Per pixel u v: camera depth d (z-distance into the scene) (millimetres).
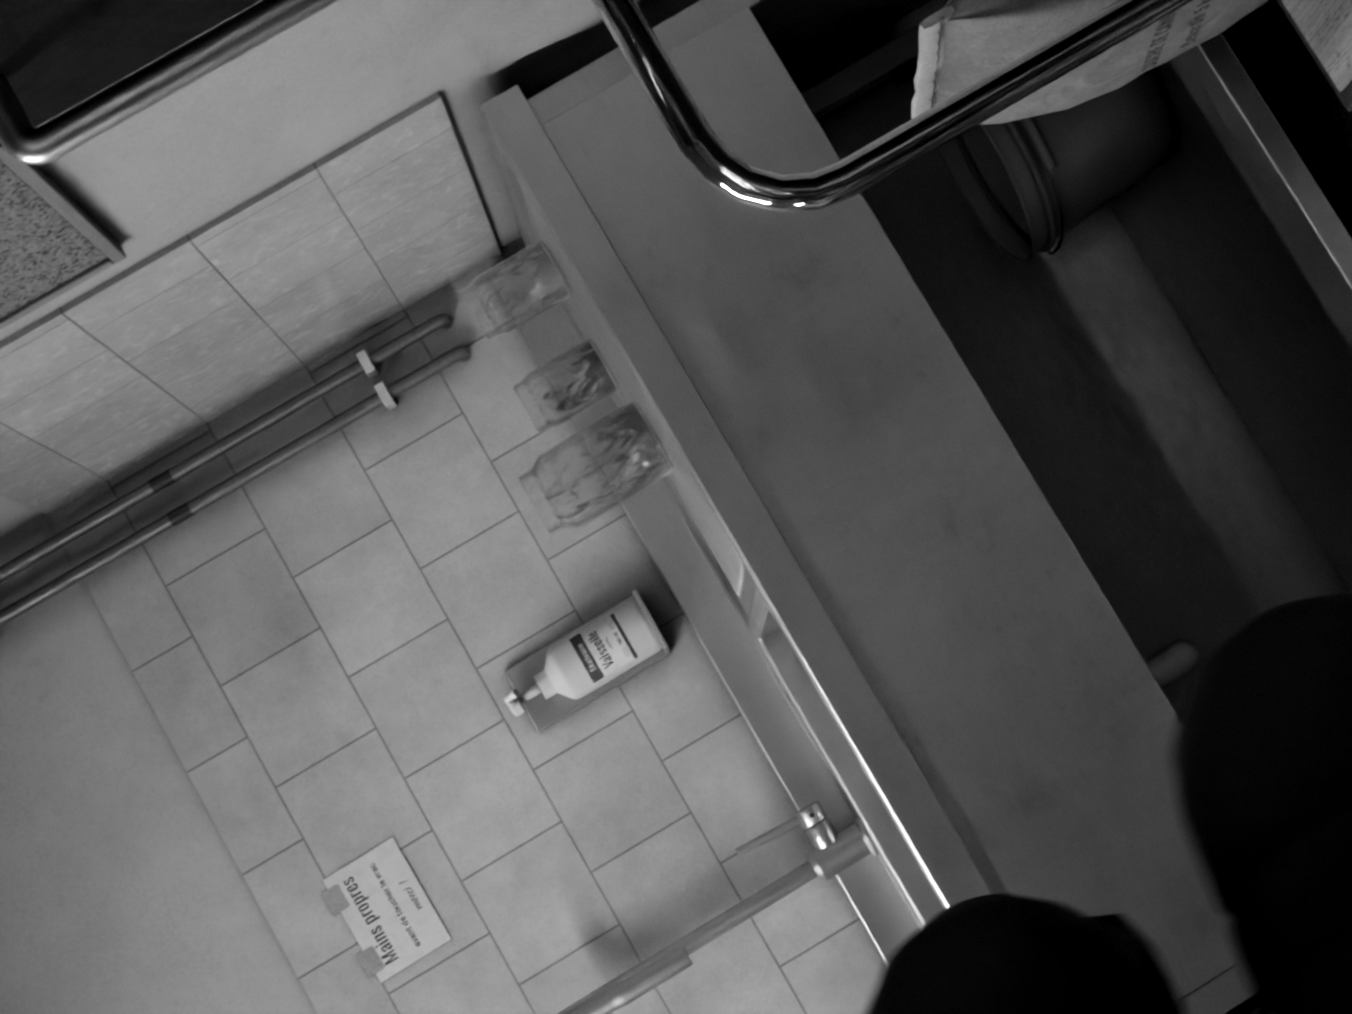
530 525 2883
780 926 2812
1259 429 2829
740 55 2327
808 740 2825
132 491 2862
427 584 2873
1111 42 1431
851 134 2961
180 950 2817
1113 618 2244
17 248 2030
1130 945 106
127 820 2840
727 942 2810
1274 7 2614
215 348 2635
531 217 2583
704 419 2268
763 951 2808
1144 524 2888
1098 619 2244
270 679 2857
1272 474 2896
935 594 2248
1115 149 2510
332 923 2814
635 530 2882
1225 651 99
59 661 2868
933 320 2287
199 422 2881
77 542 2882
